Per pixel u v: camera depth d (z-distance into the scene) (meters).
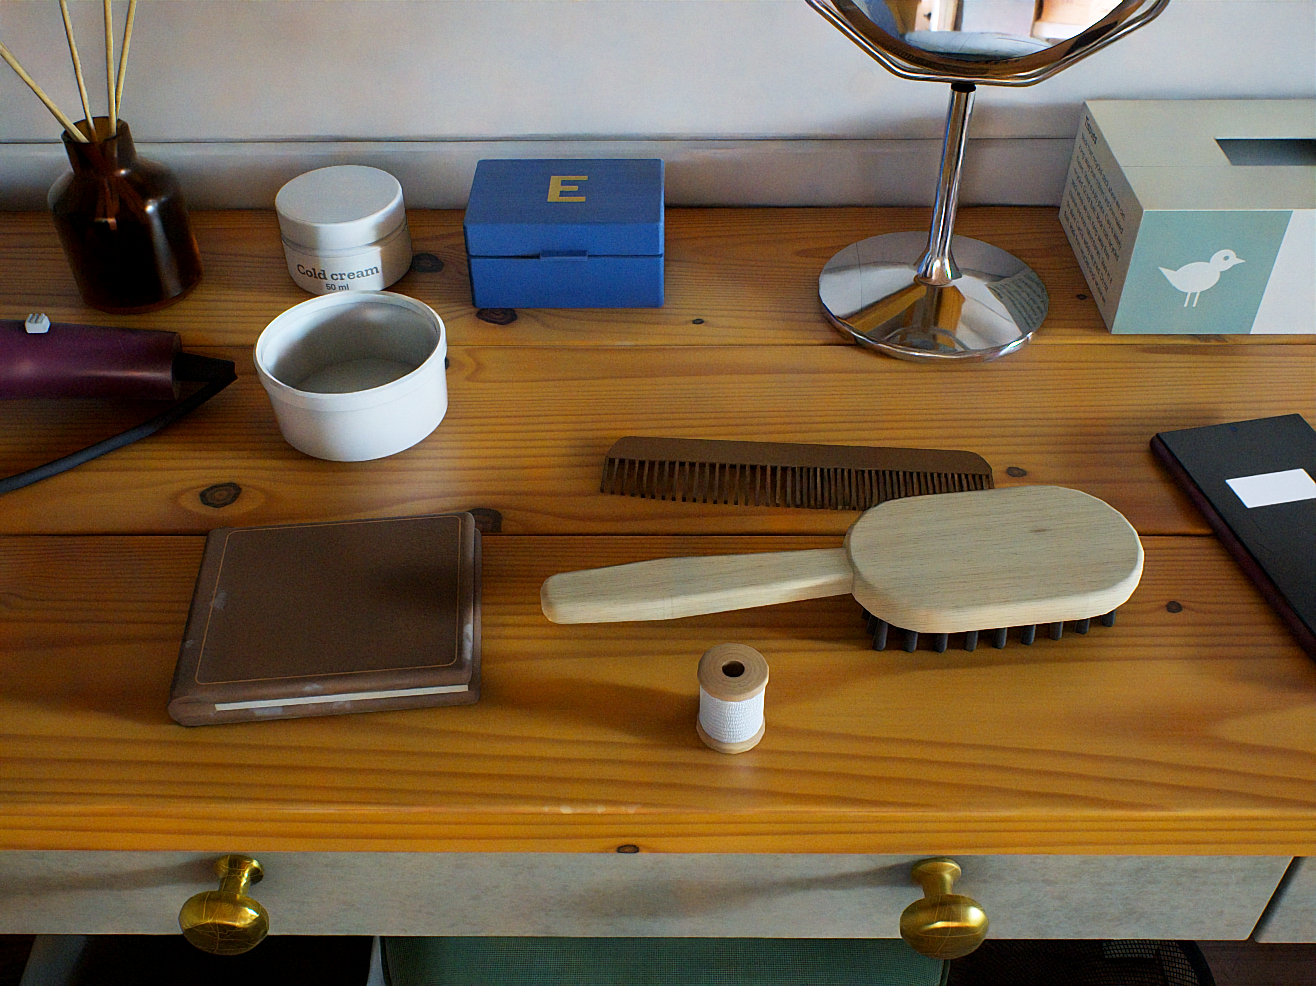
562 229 0.645
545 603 0.476
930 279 0.661
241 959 1.130
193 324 0.669
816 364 0.637
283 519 0.557
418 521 0.528
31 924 0.555
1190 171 0.635
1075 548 0.491
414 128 0.728
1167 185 0.625
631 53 0.699
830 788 0.450
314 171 0.696
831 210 0.751
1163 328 0.651
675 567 0.487
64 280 0.702
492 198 0.663
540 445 0.593
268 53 0.701
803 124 0.724
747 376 0.631
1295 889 0.526
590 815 0.447
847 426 0.601
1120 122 0.676
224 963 1.142
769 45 0.695
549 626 0.509
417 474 0.578
